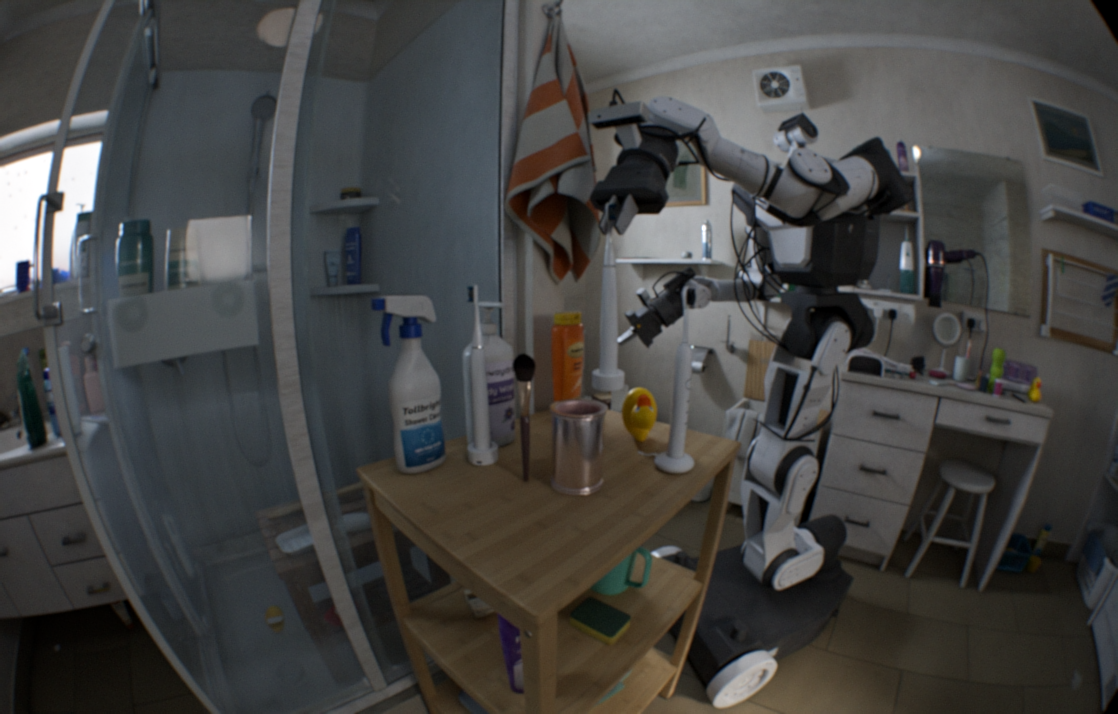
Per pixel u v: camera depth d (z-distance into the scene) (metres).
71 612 0.551
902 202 0.547
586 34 1.598
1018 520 0.858
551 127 0.733
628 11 1.361
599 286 2.477
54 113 0.394
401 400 0.551
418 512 0.477
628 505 0.498
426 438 0.583
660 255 2.151
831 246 0.726
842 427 1.252
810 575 0.976
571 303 2.475
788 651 0.856
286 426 0.572
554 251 0.879
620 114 0.501
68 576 0.421
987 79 0.657
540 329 0.888
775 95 1.416
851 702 0.637
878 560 1.184
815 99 1.362
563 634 0.623
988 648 0.513
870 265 0.778
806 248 0.766
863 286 1.300
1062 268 0.611
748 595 1.021
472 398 0.610
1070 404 0.653
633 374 2.406
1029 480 0.666
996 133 0.740
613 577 0.706
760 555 0.977
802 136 0.723
